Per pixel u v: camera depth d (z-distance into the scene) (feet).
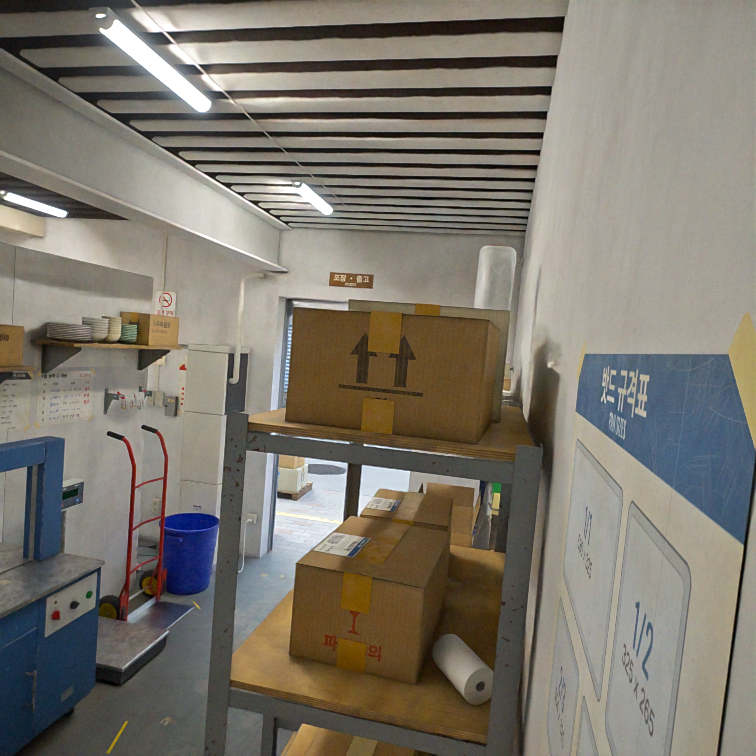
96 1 5.391
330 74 6.282
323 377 2.838
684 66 0.988
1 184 12.815
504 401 5.903
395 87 6.449
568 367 2.263
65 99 7.468
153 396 15.967
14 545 9.064
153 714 8.953
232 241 12.535
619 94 1.658
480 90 6.533
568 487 1.914
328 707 2.754
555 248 3.560
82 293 10.716
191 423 14.276
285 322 15.674
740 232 0.673
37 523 8.512
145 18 5.451
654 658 0.829
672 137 1.022
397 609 2.943
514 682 2.549
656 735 0.788
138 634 10.582
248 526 15.615
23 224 15.868
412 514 4.296
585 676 1.323
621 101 1.611
